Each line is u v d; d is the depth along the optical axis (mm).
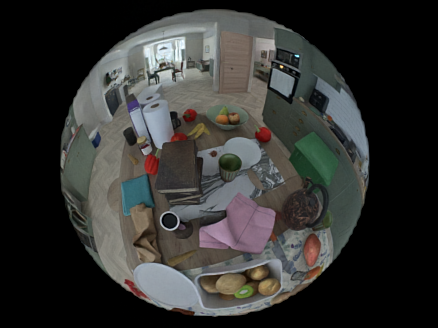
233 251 367
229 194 507
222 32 1548
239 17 1030
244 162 594
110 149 1896
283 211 400
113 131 2257
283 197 493
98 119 2258
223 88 3016
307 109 1162
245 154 624
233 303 147
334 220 906
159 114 493
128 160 599
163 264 316
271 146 676
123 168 566
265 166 591
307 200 356
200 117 822
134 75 4875
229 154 506
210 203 483
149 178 540
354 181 603
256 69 4550
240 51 2141
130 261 286
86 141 1384
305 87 1195
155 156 523
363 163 518
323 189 269
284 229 404
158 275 271
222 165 531
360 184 459
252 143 662
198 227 424
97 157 1771
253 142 663
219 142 680
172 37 3698
